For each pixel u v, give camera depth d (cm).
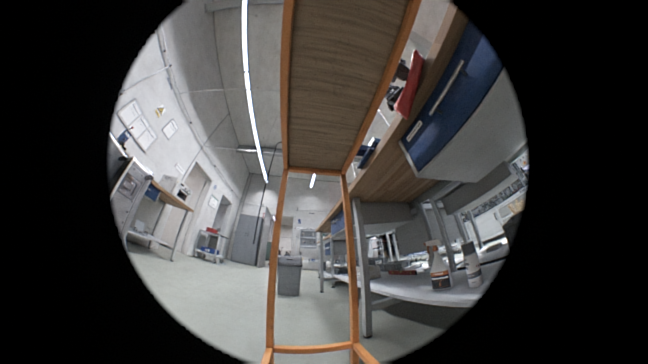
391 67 28.9
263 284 141.6
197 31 127.6
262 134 429.1
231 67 249.1
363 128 46.7
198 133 233.8
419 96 31.6
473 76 15.3
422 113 34.2
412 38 172.3
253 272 222.7
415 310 45.1
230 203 436.3
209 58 196.1
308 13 20.8
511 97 10.2
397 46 24.1
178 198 139.2
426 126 32.8
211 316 34.9
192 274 90.2
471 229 147.7
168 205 154.5
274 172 604.9
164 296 27.9
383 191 80.1
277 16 173.2
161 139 135.5
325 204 580.9
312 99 40.6
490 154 26.3
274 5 153.2
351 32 24.4
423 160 33.8
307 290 134.5
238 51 221.5
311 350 19.5
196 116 216.1
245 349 19.9
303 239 437.0
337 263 396.4
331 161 65.3
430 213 97.0
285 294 108.2
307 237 440.6
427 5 115.8
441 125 27.3
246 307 61.6
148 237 80.9
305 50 28.6
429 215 95.5
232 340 22.8
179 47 110.2
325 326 48.0
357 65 31.5
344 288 139.6
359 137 50.0
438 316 28.7
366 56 29.2
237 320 40.9
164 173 148.1
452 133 23.9
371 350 22.2
